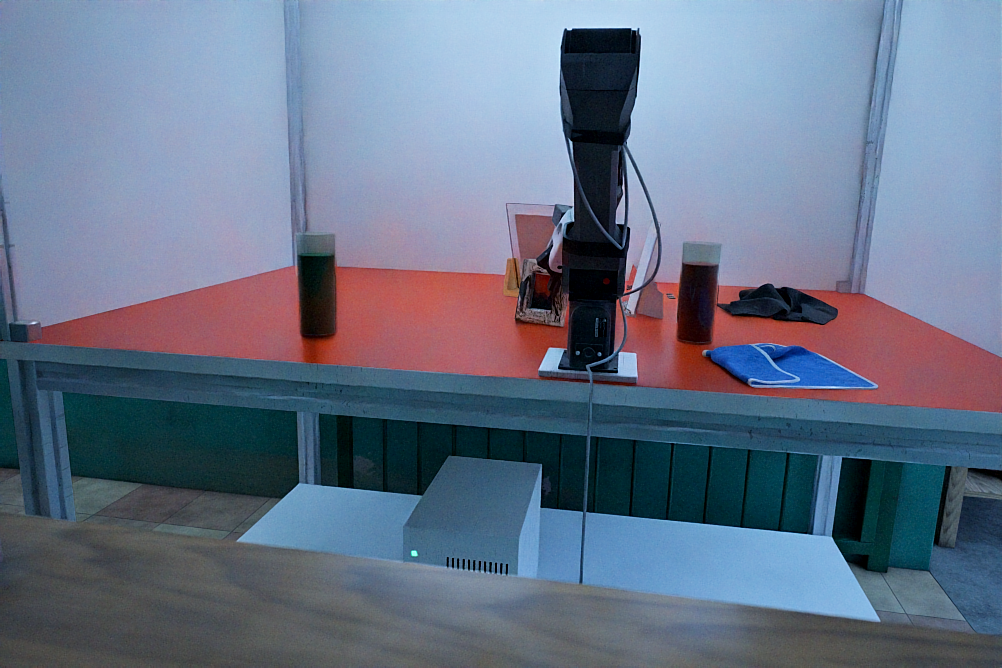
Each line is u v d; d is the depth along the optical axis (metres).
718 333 1.213
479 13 1.768
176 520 2.294
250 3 1.659
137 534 0.333
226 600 0.283
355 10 1.817
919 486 2.071
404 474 2.363
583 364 0.910
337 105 1.873
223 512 2.357
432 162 1.862
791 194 1.732
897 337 1.221
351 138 1.885
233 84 1.609
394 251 1.927
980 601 1.966
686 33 1.699
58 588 0.288
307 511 1.882
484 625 0.272
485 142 1.829
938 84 1.375
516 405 0.924
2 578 0.294
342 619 0.273
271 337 1.090
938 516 2.273
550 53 1.759
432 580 0.301
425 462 2.340
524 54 1.770
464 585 0.298
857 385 0.907
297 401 0.975
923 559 2.111
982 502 2.596
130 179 1.293
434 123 1.841
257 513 2.357
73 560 0.309
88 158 1.189
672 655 0.258
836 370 0.979
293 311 1.302
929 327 1.320
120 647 0.254
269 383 0.976
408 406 0.958
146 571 0.302
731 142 1.731
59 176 1.131
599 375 0.899
